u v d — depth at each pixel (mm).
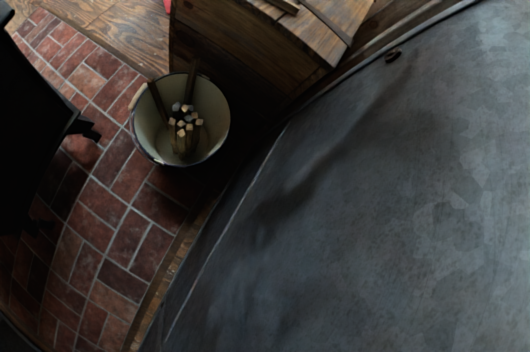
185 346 221
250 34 377
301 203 210
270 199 291
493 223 53
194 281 358
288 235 194
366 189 140
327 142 242
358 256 112
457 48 113
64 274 443
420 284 70
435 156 100
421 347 51
